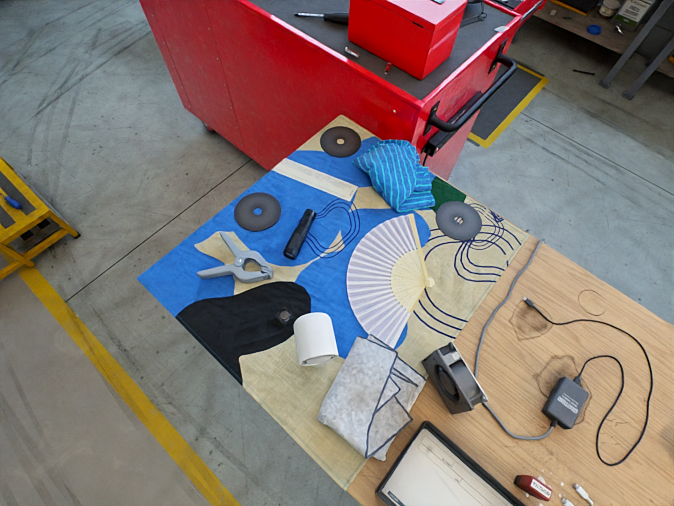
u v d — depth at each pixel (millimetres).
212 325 831
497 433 747
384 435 720
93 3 2914
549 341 837
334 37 1133
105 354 1674
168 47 1776
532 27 2929
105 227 1979
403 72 1066
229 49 1430
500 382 793
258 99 1539
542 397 781
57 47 2655
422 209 993
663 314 1838
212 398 1601
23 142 2236
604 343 839
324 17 1155
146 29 2779
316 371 791
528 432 749
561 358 820
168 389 1613
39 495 1424
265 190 1008
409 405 759
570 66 2717
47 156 2191
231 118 1842
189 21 1487
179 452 1503
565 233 2042
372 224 967
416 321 849
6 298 1783
